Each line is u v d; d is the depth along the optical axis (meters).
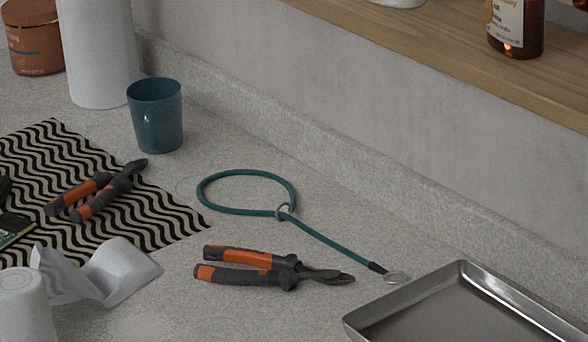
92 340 1.543
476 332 1.508
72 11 1.974
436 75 1.597
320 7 1.490
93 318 1.581
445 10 1.447
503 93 1.300
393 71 1.661
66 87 2.130
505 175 1.562
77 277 1.587
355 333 1.489
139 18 2.139
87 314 1.589
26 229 1.752
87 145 1.953
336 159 1.799
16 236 1.738
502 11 1.314
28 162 1.919
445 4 1.461
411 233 1.698
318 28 1.755
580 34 1.373
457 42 1.374
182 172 1.870
